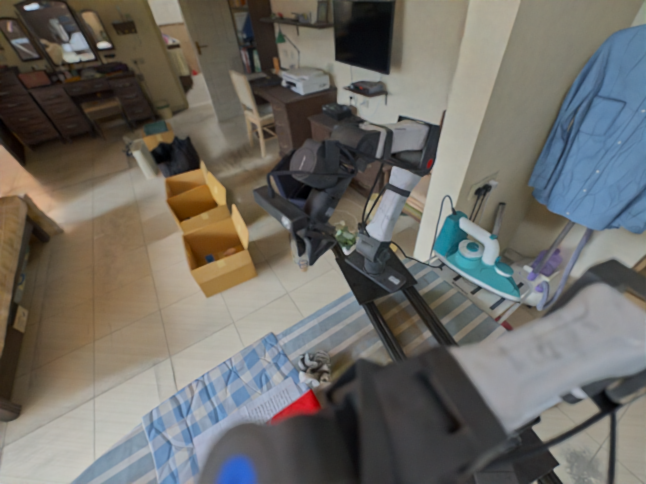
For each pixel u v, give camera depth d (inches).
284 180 90.60
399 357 26.55
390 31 74.17
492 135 40.37
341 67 110.18
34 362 66.34
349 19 84.69
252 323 70.77
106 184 126.86
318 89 113.16
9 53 144.21
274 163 132.73
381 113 102.03
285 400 25.22
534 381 7.46
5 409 55.06
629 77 37.34
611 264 9.98
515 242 78.38
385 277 32.61
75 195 121.30
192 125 175.60
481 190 46.24
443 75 75.61
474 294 32.92
